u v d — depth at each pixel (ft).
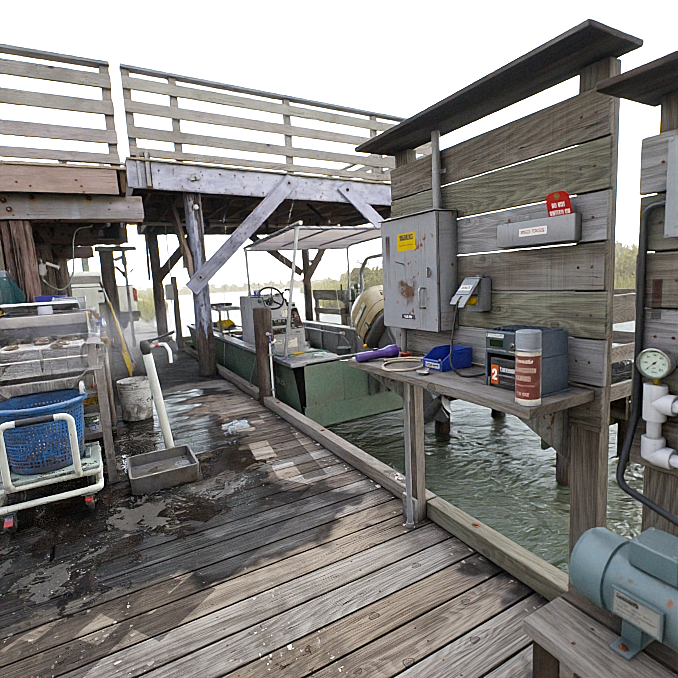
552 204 4.211
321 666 4.557
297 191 20.206
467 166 5.268
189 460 9.765
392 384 6.596
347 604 5.392
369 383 14.719
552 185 4.341
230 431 11.901
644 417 3.558
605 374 4.125
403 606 5.312
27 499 8.596
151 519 7.593
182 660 4.711
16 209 14.385
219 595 5.665
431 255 5.464
